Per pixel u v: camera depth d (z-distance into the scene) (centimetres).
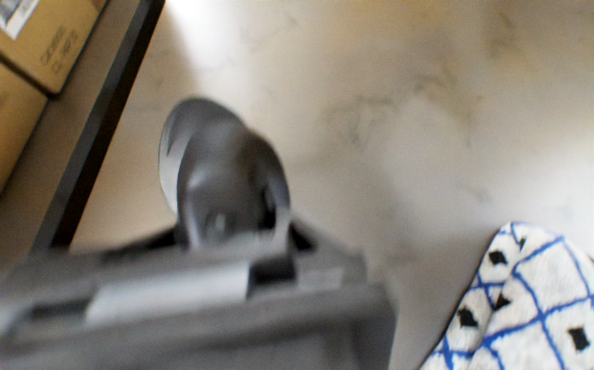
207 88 27.4
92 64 27.3
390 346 5.9
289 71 28.7
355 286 5.1
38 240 21.1
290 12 32.0
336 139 25.9
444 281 21.5
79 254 7.3
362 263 8.4
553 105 28.7
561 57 31.5
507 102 28.6
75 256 7.2
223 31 30.4
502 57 31.0
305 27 31.2
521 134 27.1
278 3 32.5
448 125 27.1
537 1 35.0
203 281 6.1
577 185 25.3
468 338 18.2
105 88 26.8
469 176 25.1
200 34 30.0
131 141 24.7
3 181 21.9
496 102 28.5
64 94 25.8
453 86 29.0
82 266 6.9
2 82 21.3
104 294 6.3
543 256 18.9
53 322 7.0
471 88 29.1
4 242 20.6
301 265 8.7
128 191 23.0
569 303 18.3
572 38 32.8
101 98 26.4
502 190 24.7
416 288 21.2
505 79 29.8
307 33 30.9
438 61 30.3
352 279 5.2
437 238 22.8
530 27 33.1
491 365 16.4
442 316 20.5
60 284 6.5
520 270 19.0
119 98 30.5
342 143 25.7
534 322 17.7
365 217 23.1
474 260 22.2
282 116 26.5
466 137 26.7
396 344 19.7
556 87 29.7
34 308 7.1
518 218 23.8
